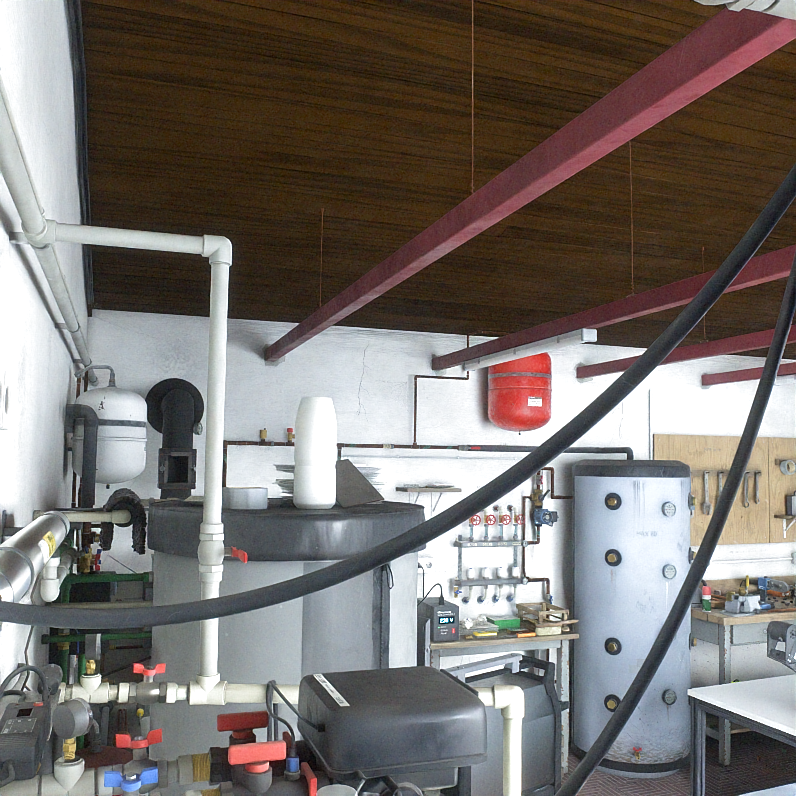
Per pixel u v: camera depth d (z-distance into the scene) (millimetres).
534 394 4545
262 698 1371
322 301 4308
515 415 4538
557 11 2555
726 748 4527
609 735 403
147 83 2702
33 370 1835
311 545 1674
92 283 3743
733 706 3239
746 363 5591
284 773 869
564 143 1439
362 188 3378
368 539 1733
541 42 2679
